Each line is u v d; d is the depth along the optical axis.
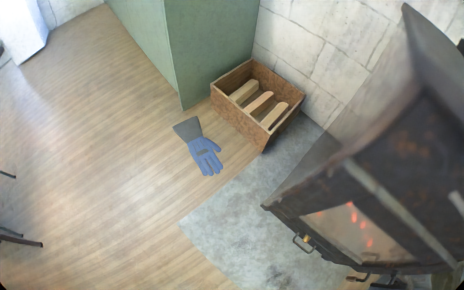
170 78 0.926
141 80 1.195
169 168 0.826
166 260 0.524
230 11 0.829
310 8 0.739
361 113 0.264
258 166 0.868
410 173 0.141
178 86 0.895
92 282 0.334
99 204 0.632
